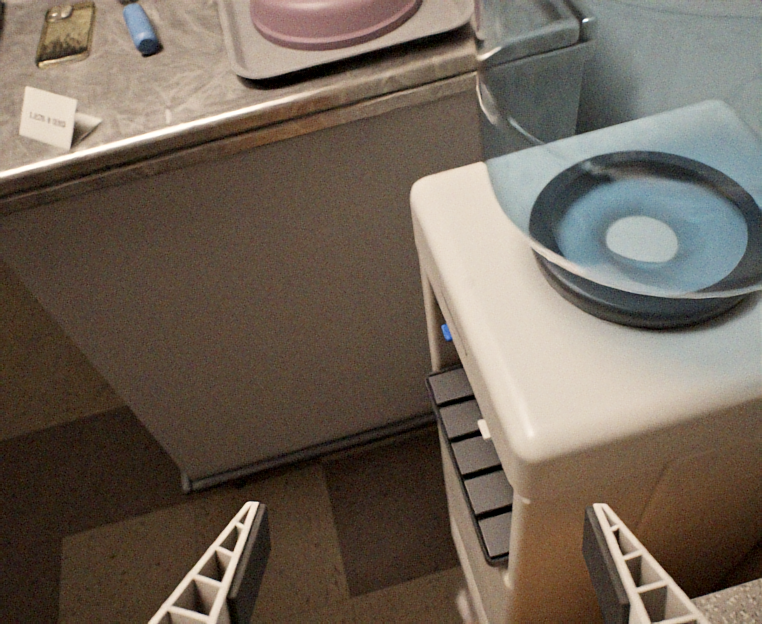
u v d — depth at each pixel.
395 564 1.424
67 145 0.834
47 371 1.853
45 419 1.760
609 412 0.487
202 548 1.500
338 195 0.927
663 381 0.495
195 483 1.420
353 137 0.860
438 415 0.855
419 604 1.371
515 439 0.493
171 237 0.913
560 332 0.532
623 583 0.145
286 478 1.572
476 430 0.836
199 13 0.992
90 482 1.634
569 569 0.720
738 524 0.744
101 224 0.870
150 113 0.859
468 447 0.823
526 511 0.557
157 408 1.203
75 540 1.550
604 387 0.499
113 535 1.545
